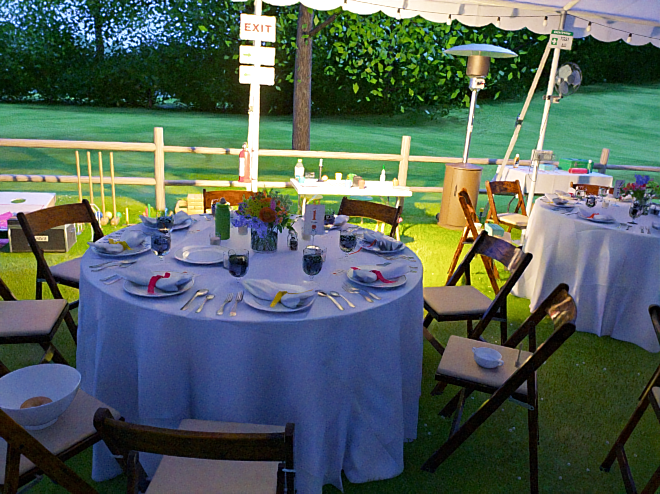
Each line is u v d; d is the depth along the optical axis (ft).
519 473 7.000
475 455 7.308
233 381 5.488
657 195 12.000
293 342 5.599
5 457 4.558
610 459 7.056
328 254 7.817
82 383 7.042
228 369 5.466
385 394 6.481
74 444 4.895
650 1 15.971
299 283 6.566
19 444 4.215
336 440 6.230
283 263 7.276
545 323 11.925
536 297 12.425
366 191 17.202
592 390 9.208
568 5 16.099
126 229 8.389
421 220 21.218
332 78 95.531
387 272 6.842
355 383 6.318
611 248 10.936
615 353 10.685
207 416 5.734
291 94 102.271
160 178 19.577
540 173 19.629
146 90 91.908
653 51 148.882
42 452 4.420
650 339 10.794
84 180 19.038
